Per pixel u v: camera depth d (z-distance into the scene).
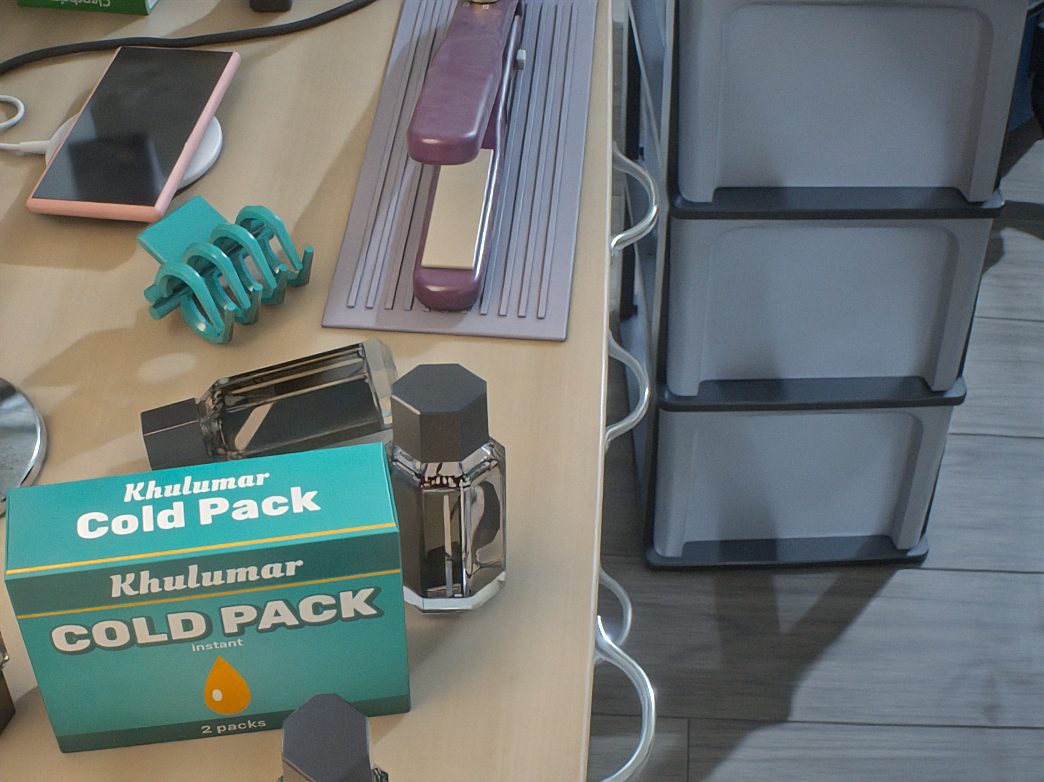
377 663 0.666
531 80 0.978
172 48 1.010
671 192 1.404
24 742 0.701
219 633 0.646
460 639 0.713
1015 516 1.690
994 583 1.634
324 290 0.873
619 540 1.735
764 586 1.671
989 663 1.569
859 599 1.644
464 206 0.872
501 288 0.855
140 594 0.629
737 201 1.388
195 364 0.845
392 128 0.955
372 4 1.058
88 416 0.829
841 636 1.617
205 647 0.651
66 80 1.034
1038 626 1.590
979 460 1.749
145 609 0.634
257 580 0.627
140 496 0.640
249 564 0.621
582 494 0.760
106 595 0.628
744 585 1.675
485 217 0.869
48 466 0.808
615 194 2.117
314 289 0.874
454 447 0.655
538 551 0.741
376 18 1.046
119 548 0.623
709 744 1.553
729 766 1.533
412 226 0.896
